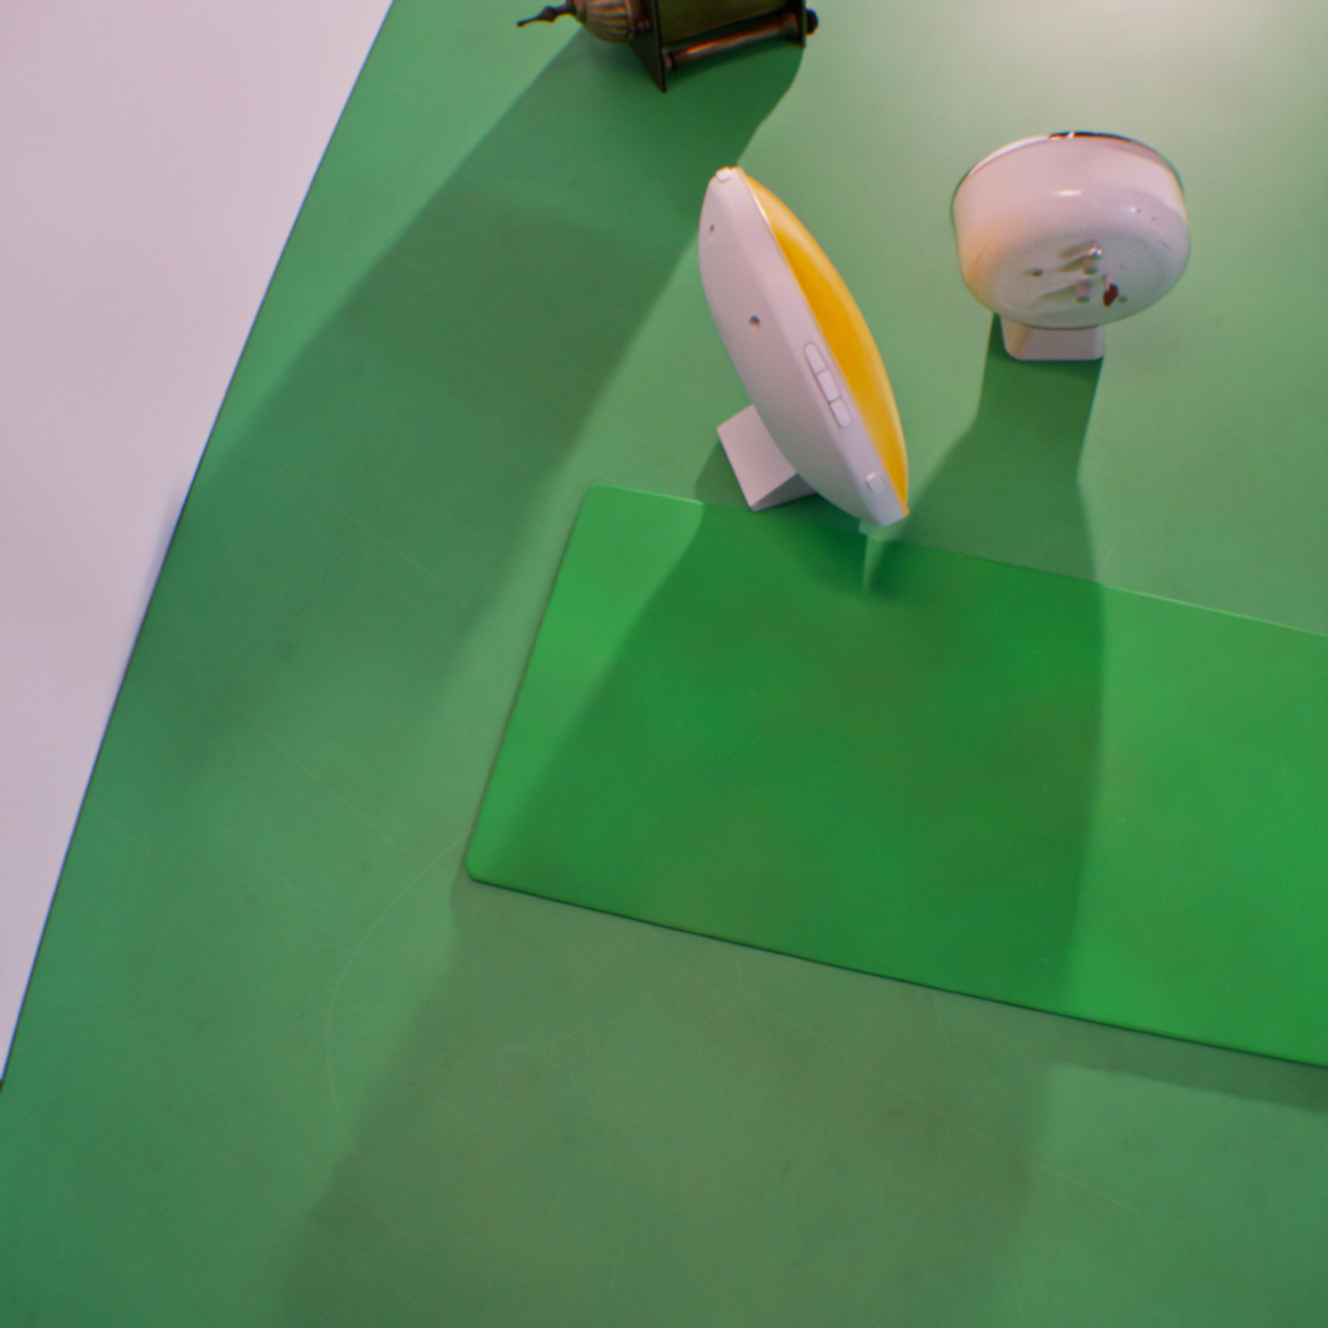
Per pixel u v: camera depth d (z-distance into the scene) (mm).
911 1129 642
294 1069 667
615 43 918
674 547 760
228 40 736
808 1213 630
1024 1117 641
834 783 704
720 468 782
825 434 632
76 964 692
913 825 694
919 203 849
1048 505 762
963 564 747
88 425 678
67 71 593
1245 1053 644
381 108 907
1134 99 879
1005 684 720
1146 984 657
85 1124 660
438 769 723
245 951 691
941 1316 608
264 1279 629
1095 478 768
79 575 693
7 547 626
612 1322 615
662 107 891
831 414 623
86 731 722
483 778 720
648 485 780
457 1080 662
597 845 699
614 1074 659
